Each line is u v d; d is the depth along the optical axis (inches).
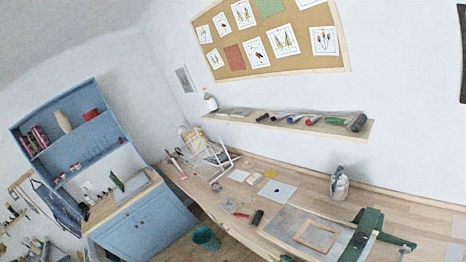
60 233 44.03
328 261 19.44
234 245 59.74
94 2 25.28
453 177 16.26
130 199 51.76
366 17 16.55
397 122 21.65
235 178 50.49
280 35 26.93
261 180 46.61
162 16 45.93
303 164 43.52
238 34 32.62
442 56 11.81
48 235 39.64
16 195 30.95
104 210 48.93
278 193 40.26
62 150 46.54
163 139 75.14
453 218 15.19
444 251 11.77
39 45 25.41
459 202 15.64
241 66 37.62
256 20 27.91
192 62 50.31
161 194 59.39
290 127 30.58
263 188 43.32
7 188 28.57
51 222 41.88
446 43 10.44
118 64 56.88
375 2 14.29
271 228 28.56
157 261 57.89
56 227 43.18
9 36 12.62
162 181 58.20
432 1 8.59
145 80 65.58
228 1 28.51
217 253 57.85
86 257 45.40
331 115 29.84
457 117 13.40
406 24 13.27
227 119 43.47
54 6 16.83
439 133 16.65
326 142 34.56
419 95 17.05
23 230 30.90
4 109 28.01
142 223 53.73
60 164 46.13
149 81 66.78
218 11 31.68
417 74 15.88
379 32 16.64
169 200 62.11
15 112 31.84
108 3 29.39
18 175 33.37
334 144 33.34
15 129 30.61
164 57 60.65
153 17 49.42
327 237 23.25
